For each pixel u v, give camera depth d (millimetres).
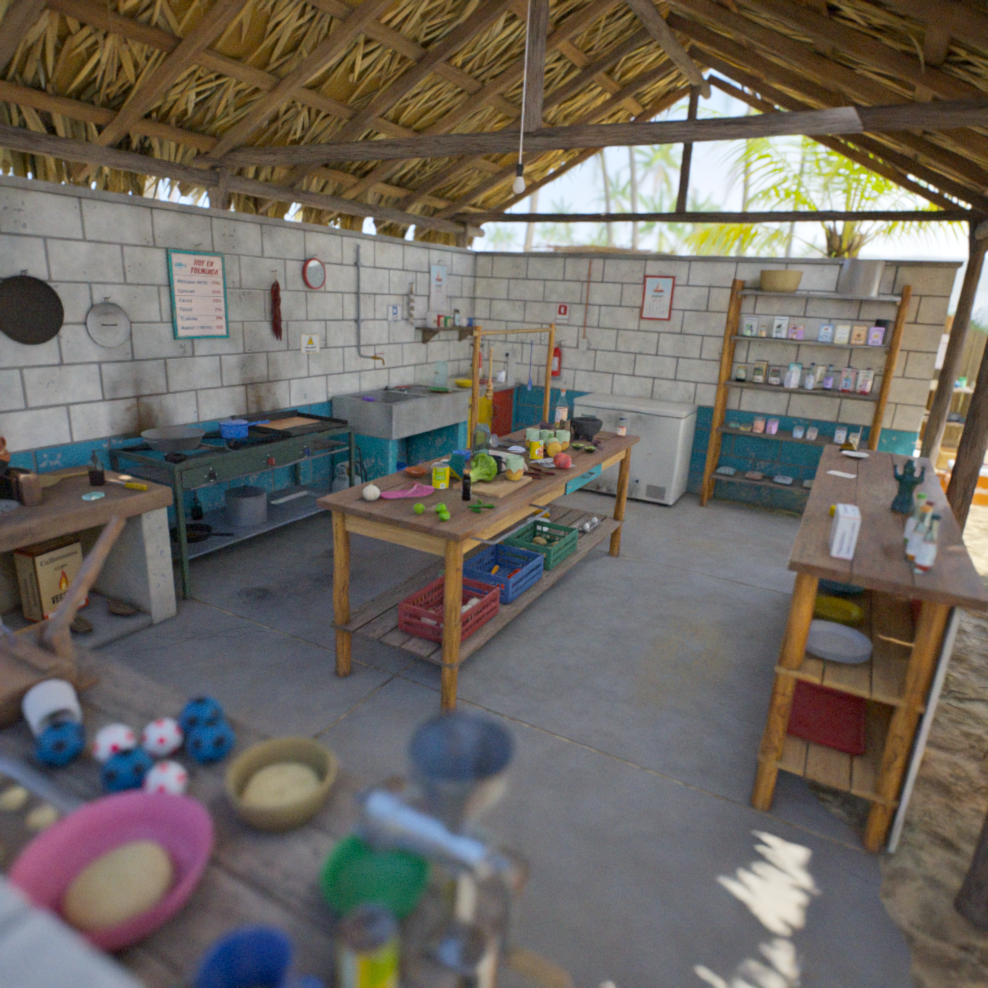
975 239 4907
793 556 2120
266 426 4505
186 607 3628
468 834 915
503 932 930
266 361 4664
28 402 3359
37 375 3374
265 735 1427
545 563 3675
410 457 6356
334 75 4051
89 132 3698
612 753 2644
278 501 4627
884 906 2026
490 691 3012
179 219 3896
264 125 4270
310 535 4760
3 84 3147
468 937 993
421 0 3707
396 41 3881
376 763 2519
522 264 6608
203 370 4227
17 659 1505
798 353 5614
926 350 5175
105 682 1581
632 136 3003
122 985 619
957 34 2359
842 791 2500
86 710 1476
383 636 2929
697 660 3368
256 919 1015
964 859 2226
